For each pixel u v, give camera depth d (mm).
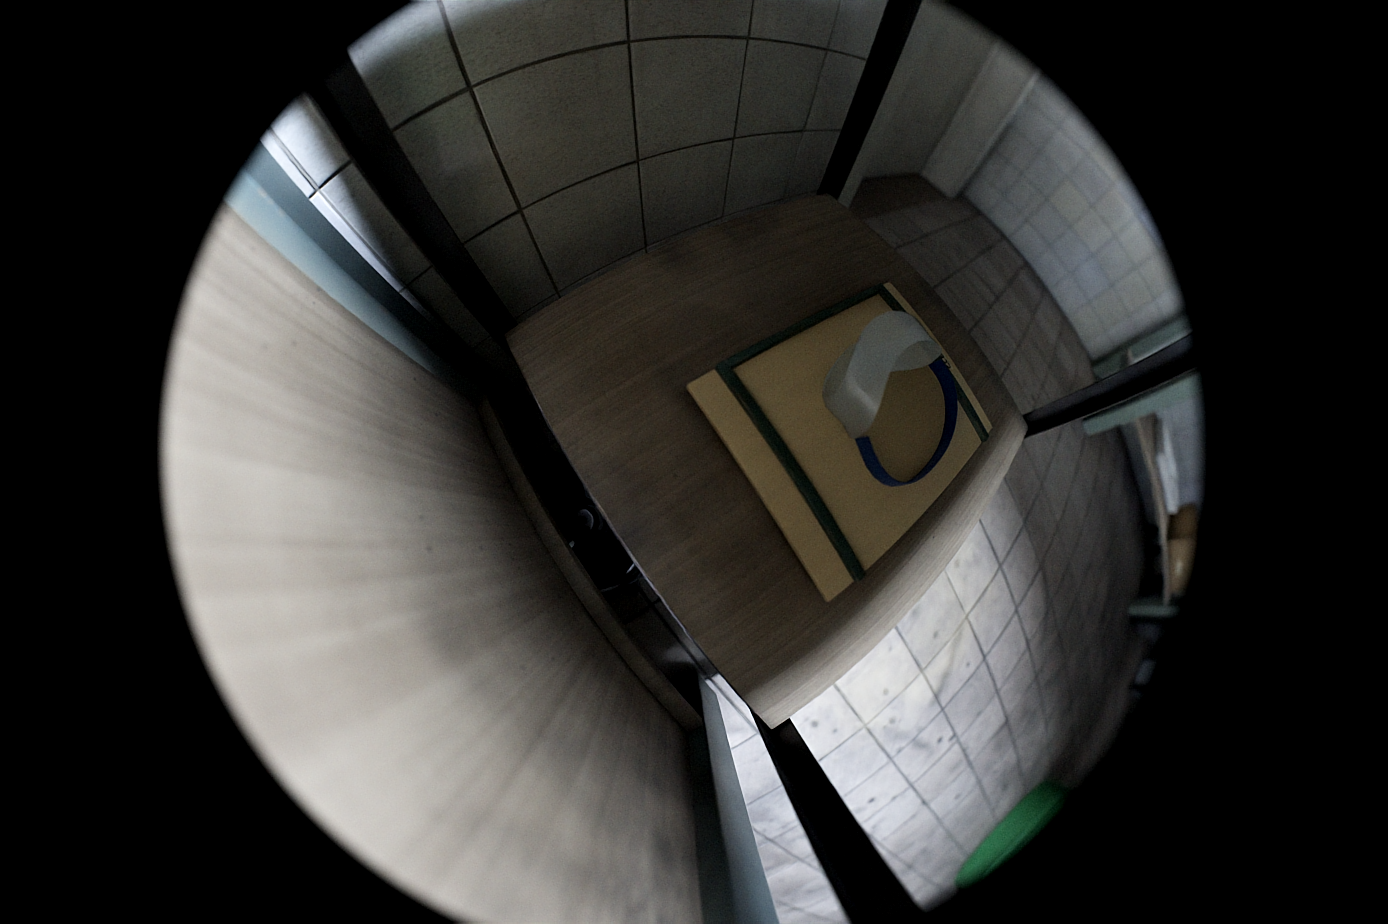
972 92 358
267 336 67
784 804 360
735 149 329
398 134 109
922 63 284
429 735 68
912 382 316
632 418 319
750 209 471
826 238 394
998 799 277
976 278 677
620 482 304
